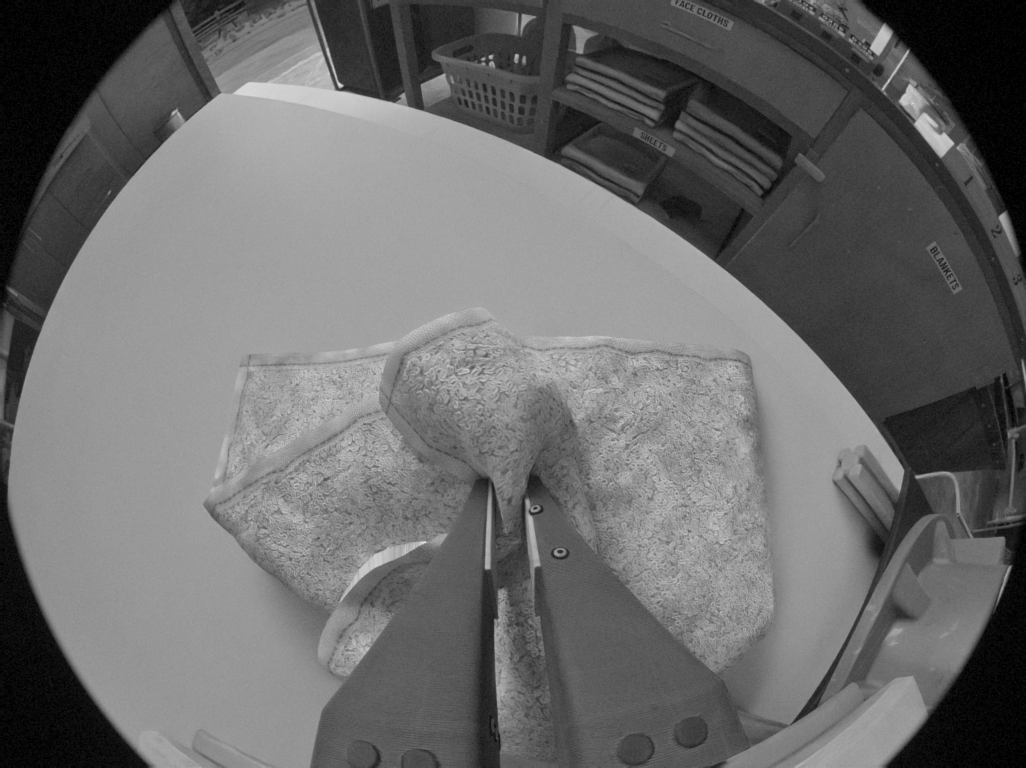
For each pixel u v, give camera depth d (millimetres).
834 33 139
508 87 776
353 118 186
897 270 383
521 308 147
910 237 310
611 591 53
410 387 93
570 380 118
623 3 345
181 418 126
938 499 847
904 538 98
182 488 117
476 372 90
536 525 75
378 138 178
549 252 156
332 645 81
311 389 125
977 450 360
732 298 159
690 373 128
